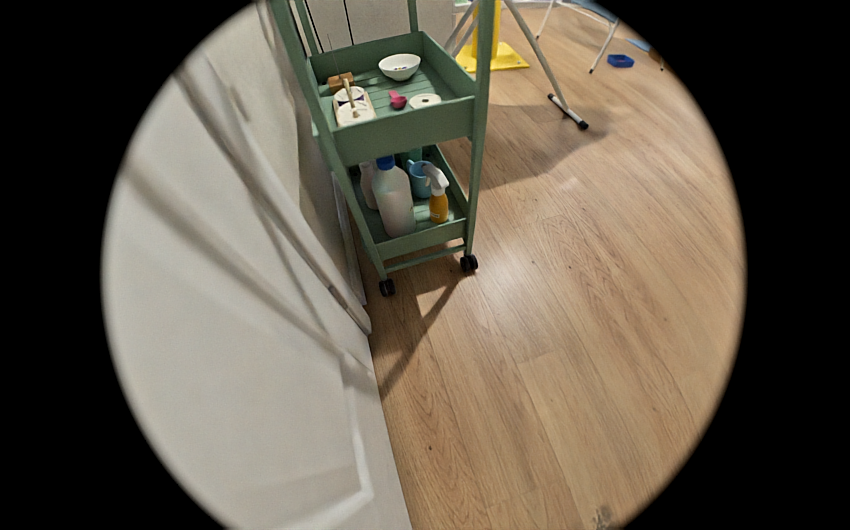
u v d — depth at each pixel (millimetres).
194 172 205
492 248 891
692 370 643
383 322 793
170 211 176
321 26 916
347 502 315
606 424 612
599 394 648
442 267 870
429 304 810
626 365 675
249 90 365
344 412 410
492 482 578
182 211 184
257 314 265
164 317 146
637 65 1545
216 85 237
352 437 427
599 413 626
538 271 835
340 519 266
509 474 583
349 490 341
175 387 139
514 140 1163
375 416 576
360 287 802
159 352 135
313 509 243
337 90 623
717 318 702
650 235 868
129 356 113
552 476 571
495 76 1480
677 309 733
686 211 908
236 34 340
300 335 361
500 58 1580
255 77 403
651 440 578
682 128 1170
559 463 583
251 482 170
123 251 125
